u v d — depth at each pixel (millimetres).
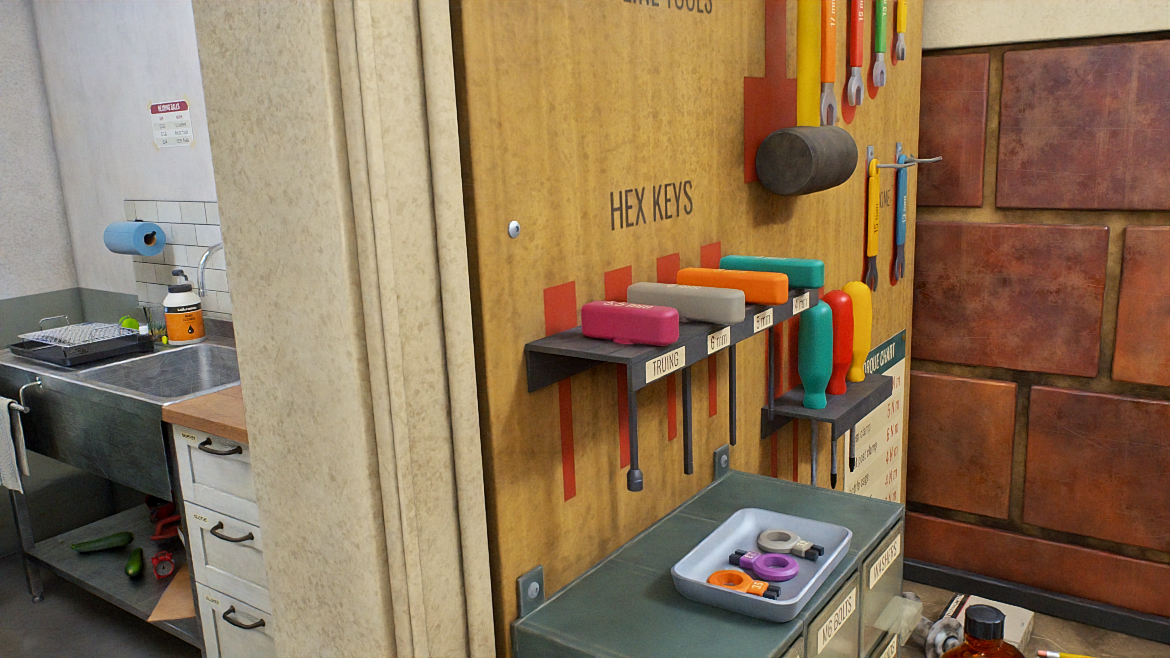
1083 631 1136
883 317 1097
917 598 1140
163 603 2764
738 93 742
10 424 2846
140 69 3161
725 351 766
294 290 483
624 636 544
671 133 663
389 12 448
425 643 505
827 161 753
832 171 767
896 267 1096
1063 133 1071
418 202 475
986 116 1120
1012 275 1135
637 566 628
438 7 462
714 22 699
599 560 639
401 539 489
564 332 575
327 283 466
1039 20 1058
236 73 474
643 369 517
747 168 766
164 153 3180
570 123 565
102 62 3293
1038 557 1187
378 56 445
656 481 693
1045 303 1120
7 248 3517
